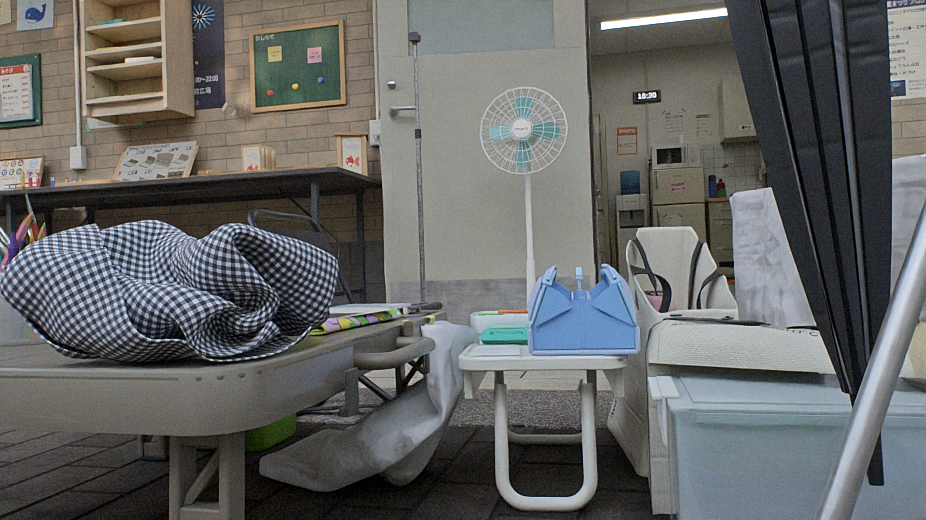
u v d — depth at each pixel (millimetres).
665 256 1127
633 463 909
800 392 595
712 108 6825
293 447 934
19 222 3735
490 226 2967
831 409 538
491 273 2965
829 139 385
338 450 825
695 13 5794
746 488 553
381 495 838
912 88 2697
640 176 6989
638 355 941
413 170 2991
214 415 440
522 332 896
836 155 382
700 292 989
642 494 812
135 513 805
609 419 1117
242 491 475
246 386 451
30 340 704
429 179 2986
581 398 785
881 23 377
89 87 3395
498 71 2973
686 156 6439
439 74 2988
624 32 6408
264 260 514
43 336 503
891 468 528
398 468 846
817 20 384
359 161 3044
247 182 2759
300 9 3336
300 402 507
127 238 562
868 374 345
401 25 3001
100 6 3488
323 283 552
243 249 507
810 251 403
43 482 940
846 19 386
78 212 3642
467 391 789
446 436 1116
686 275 1131
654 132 6958
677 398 599
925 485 522
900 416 522
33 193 2962
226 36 3433
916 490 524
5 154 3760
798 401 560
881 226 379
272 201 3368
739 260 973
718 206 6398
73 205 3514
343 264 3273
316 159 3312
